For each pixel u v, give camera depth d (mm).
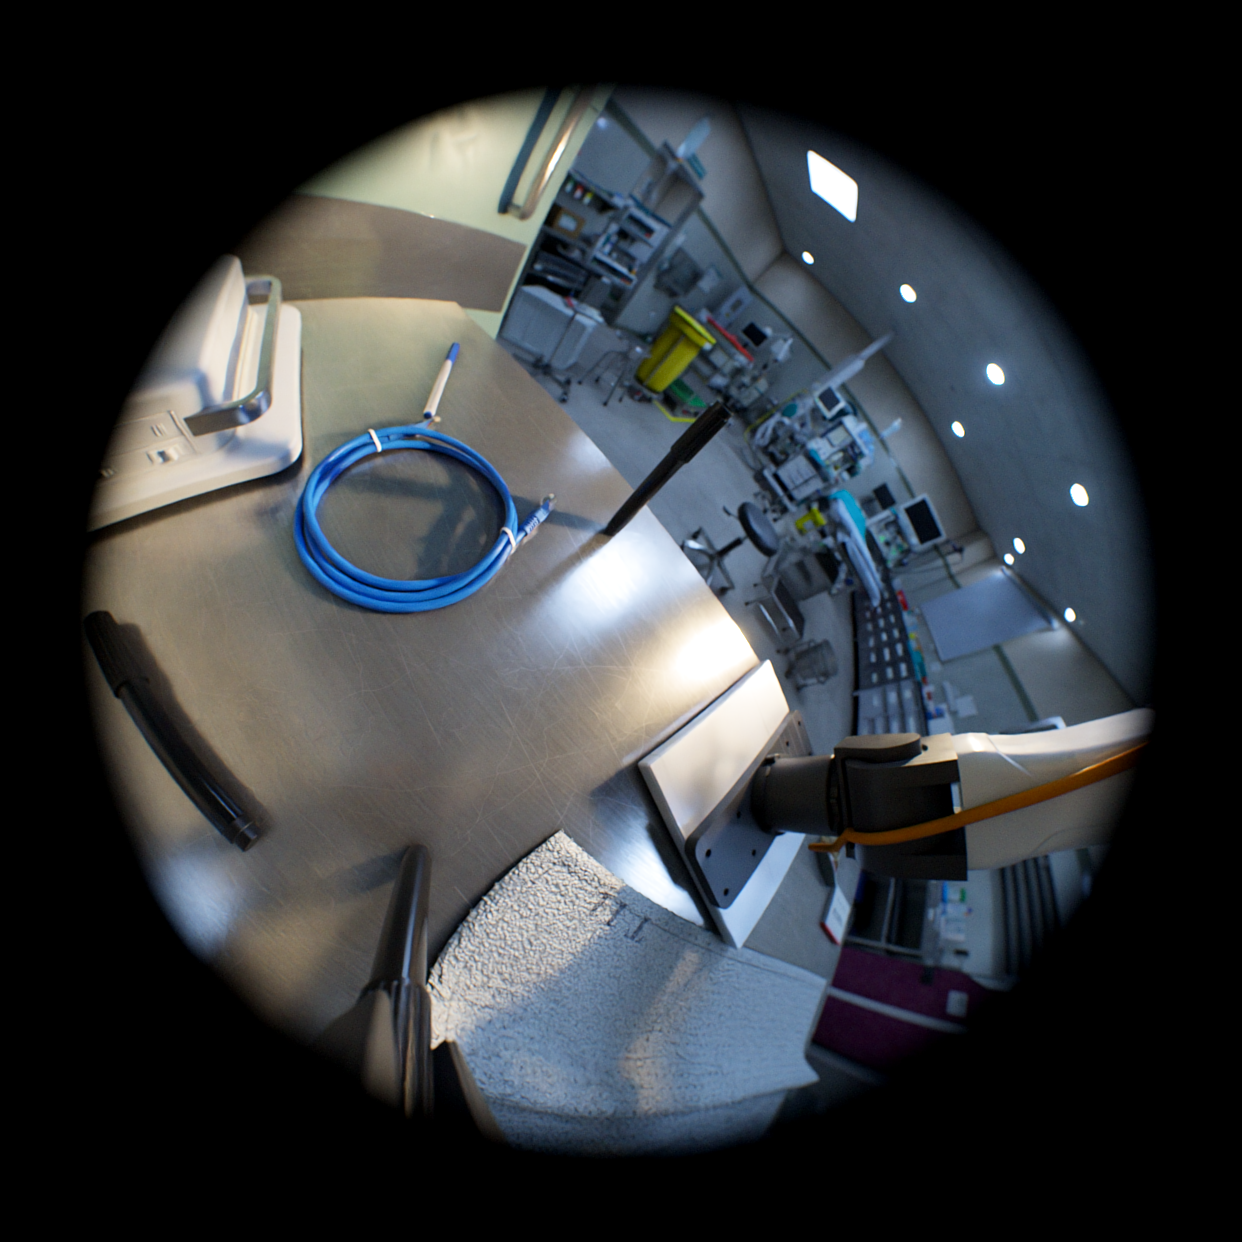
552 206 1142
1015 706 1612
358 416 142
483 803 123
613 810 159
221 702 66
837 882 270
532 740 150
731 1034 115
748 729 230
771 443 4767
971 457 2368
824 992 187
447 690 134
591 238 1566
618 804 162
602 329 2895
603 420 1893
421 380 182
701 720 204
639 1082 66
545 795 142
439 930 85
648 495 196
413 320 196
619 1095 55
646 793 175
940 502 3551
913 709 2138
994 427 1539
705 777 187
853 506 2571
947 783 94
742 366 2340
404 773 108
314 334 128
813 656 1899
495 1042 58
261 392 70
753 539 1417
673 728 207
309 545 107
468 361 220
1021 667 1763
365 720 106
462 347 223
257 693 78
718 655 265
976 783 75
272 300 69
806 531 3800
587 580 210
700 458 2616
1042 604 1849
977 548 3143
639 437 2081
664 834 170
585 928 116
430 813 108
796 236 2034
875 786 114
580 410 1785
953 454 2879
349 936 63
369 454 142
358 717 105
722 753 204
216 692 66
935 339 1540
